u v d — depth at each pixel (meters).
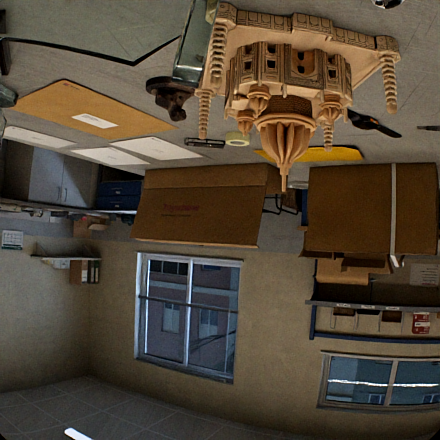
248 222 1.109
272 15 0.372
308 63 0.413
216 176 1.218
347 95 0.416
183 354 4.265
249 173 1.161
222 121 0.772
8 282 3.811
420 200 0.949
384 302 3.256
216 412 3.942
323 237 1.108
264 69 0.400
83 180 4.097
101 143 1.000
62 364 4.473
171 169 1.312
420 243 0.940
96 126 0.826
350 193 1.072
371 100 0.584
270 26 0.371
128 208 3.909
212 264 4.287
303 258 3.669
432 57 0.396
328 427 3.339
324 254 2.955
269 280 3.812
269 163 1.152
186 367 4.305
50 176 3.674
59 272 4.520
